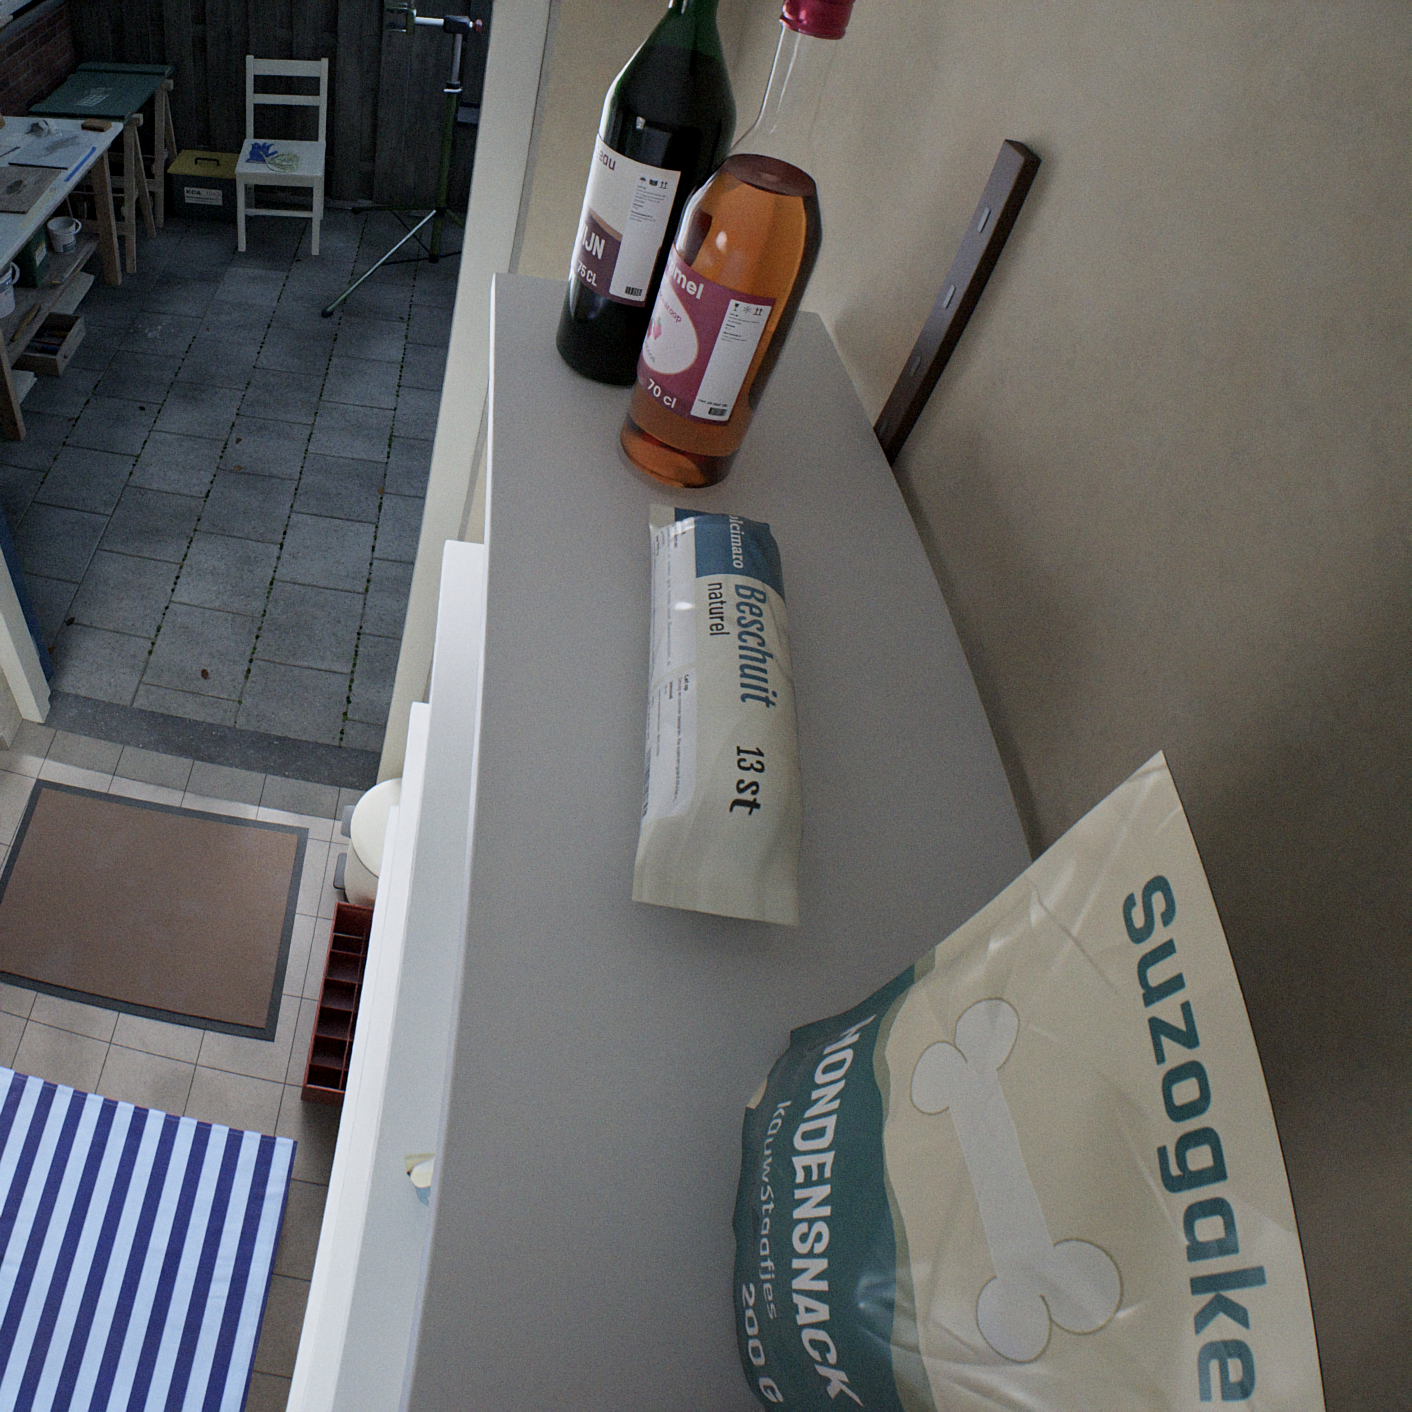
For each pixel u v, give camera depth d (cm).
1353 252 18.0
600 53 90.6
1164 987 10.4
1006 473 37.1
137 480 310.7
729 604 32.6
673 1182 20.8
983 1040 14.1
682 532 37.0
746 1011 25.1
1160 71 27.5
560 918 28.5
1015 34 38.4
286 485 309.4
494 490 46.4
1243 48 22.7
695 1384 15.6
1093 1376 6.9
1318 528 18.6
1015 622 34.4
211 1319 73.2
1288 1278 5.2
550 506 45.4
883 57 54.0
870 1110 16.2
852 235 57.9
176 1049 165.9
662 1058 24.1
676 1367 16.1
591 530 44.0
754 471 47.2
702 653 31.4
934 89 47.0
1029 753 31.2
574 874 29.9
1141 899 11.8
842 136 60.5
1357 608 16.5
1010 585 35.4
